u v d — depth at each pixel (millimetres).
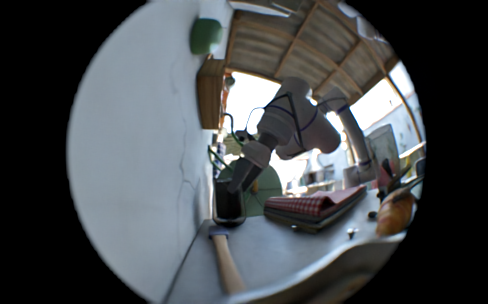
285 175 4984
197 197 236
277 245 119
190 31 63
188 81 123
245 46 1060
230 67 1294
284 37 746
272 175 560
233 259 90
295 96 235
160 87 60
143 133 50
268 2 104
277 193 533
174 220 89
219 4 83
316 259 61
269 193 524
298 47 912
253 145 230
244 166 215
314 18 405
